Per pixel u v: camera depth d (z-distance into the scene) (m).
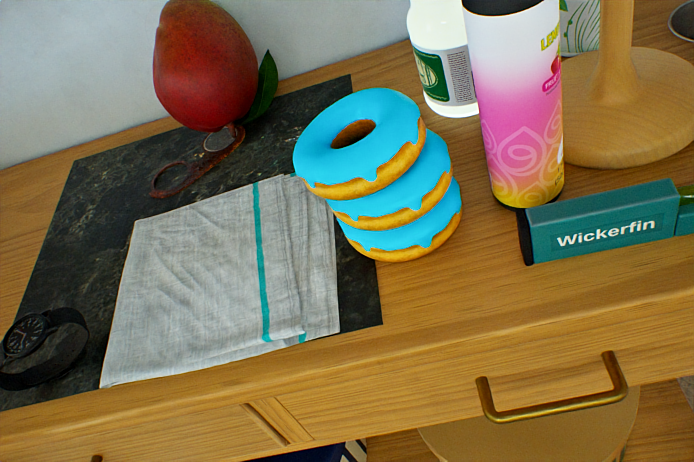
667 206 0.358
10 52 0.631
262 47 0.647
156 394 0.432
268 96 0.619
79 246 0.575
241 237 0.504
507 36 0.318
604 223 0.369
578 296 0.376
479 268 0.414
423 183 0.385
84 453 0.510
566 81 0.479
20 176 0.702
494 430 0.792
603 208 0.363
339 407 0.475
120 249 0.552
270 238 0.492
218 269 0.488
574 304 0.374
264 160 0.571
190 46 0.540
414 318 0.404
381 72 0.606
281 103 0.625
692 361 0.455
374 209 0.388
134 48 0.637
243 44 0.569
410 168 0.392
